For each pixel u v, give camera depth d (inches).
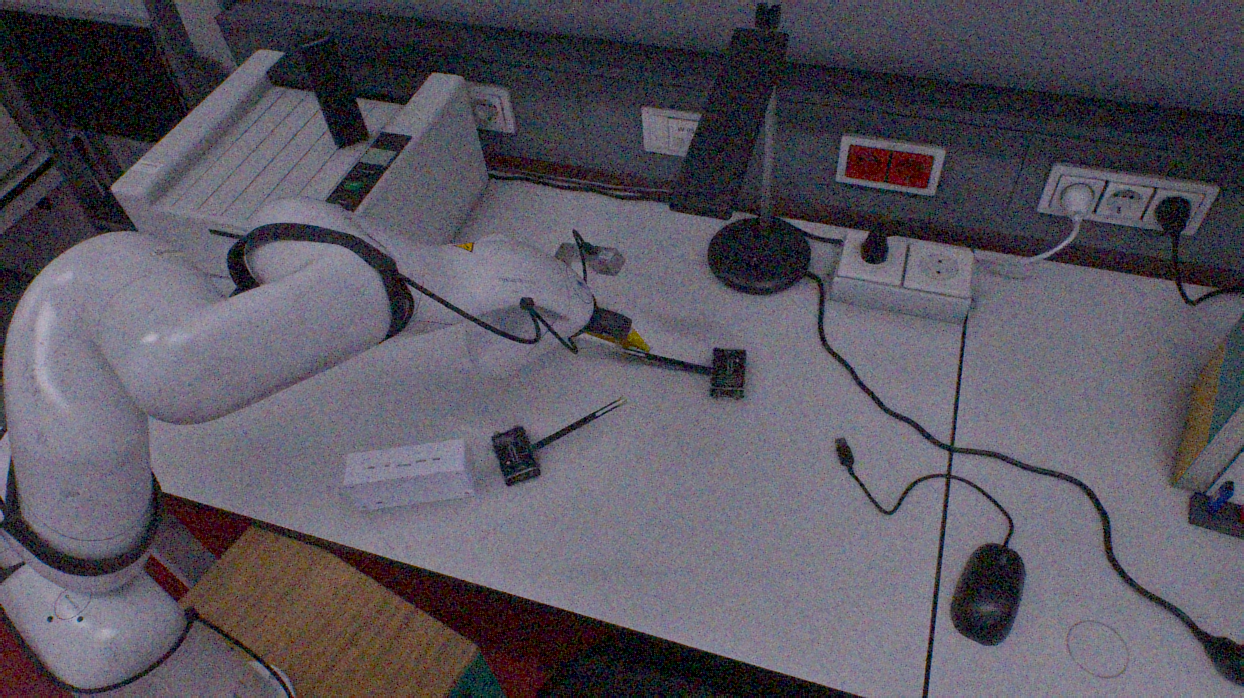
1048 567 36.26
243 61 55.96
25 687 71.75
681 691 45.61
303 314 22.52
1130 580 35.38
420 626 38.23
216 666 31.12
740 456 40.75
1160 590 35.32
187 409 21.50
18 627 27.12
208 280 23.47
